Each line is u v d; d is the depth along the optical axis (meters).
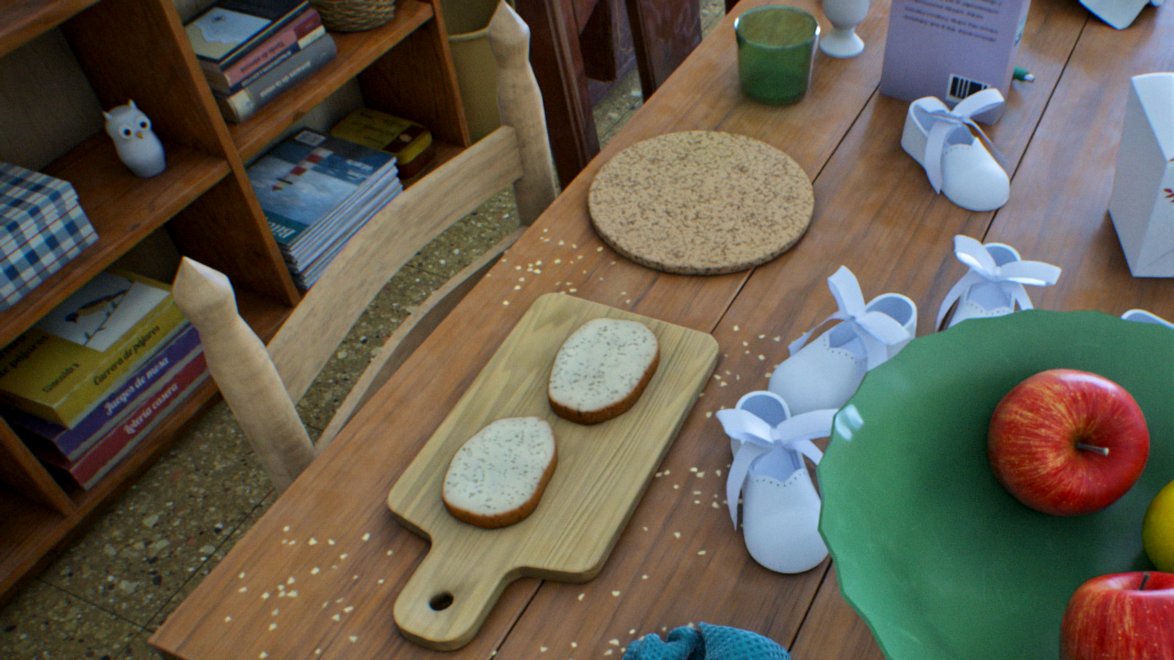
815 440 0.663
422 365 0.699
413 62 1.909
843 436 0.492
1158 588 0.443
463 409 0.655
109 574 1.466
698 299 0.746
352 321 0.731
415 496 0.611
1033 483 0.489
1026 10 0.828
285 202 1.751
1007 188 0.819
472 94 2.029
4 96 1.391
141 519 1.527
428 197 0.769
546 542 0.592
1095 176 0.850
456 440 0.639
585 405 0.641
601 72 2.140
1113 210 0.808
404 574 0.593
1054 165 0.859
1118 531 0.540
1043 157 0.866
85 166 1.477
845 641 0.571
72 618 1.420
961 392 0.541
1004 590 0.520
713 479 0.641
